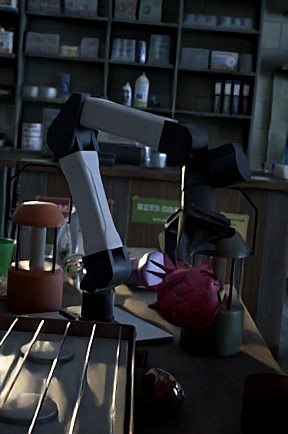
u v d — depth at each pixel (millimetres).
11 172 5349
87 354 1063
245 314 1641
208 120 5624
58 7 5296
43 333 1218
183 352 1329
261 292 3807
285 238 3774
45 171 3717
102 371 1059
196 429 996
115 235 1393
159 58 5364
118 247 1399
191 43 5552
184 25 5298
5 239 1751
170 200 3741
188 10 5522
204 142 1288
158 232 3761
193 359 1293
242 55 5356
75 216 1780
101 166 3690
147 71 5572
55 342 1137
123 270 1379
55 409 887
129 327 1227
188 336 1322
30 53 5306
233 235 1211
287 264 3791
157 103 5414
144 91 5379
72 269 1694
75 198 1393
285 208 3756
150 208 3745
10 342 1156
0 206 5300
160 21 5529
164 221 3754
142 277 1754
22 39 5311
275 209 3755
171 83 5586
